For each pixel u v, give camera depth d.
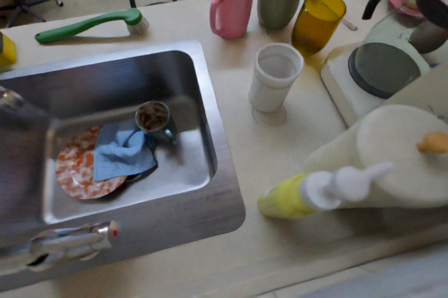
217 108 0.348
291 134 0.335
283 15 0.372
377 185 0.171
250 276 0.222
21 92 0.401
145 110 0.448
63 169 0.455
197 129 0.508
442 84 0.193
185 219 0.285
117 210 0.289
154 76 0.446
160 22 0.421
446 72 0.188
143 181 0.464
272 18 0.380
